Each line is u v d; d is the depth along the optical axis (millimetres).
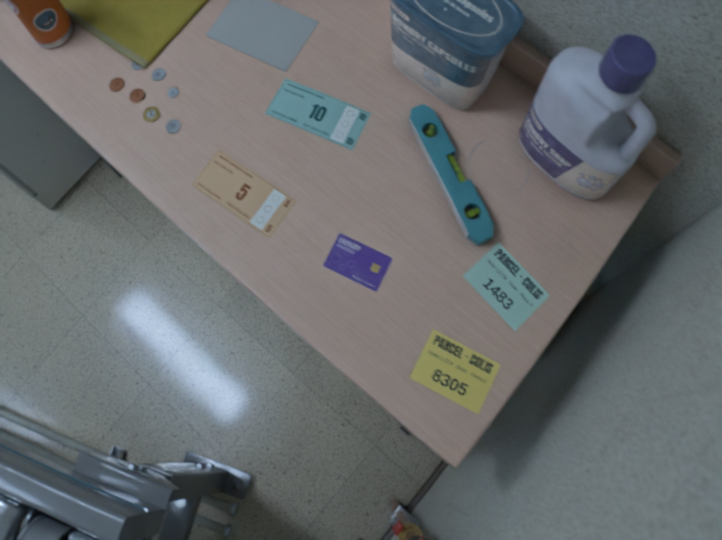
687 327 636
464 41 766
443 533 1007
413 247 858
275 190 883
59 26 932
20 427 1650
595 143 765
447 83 869
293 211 874
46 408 1667
